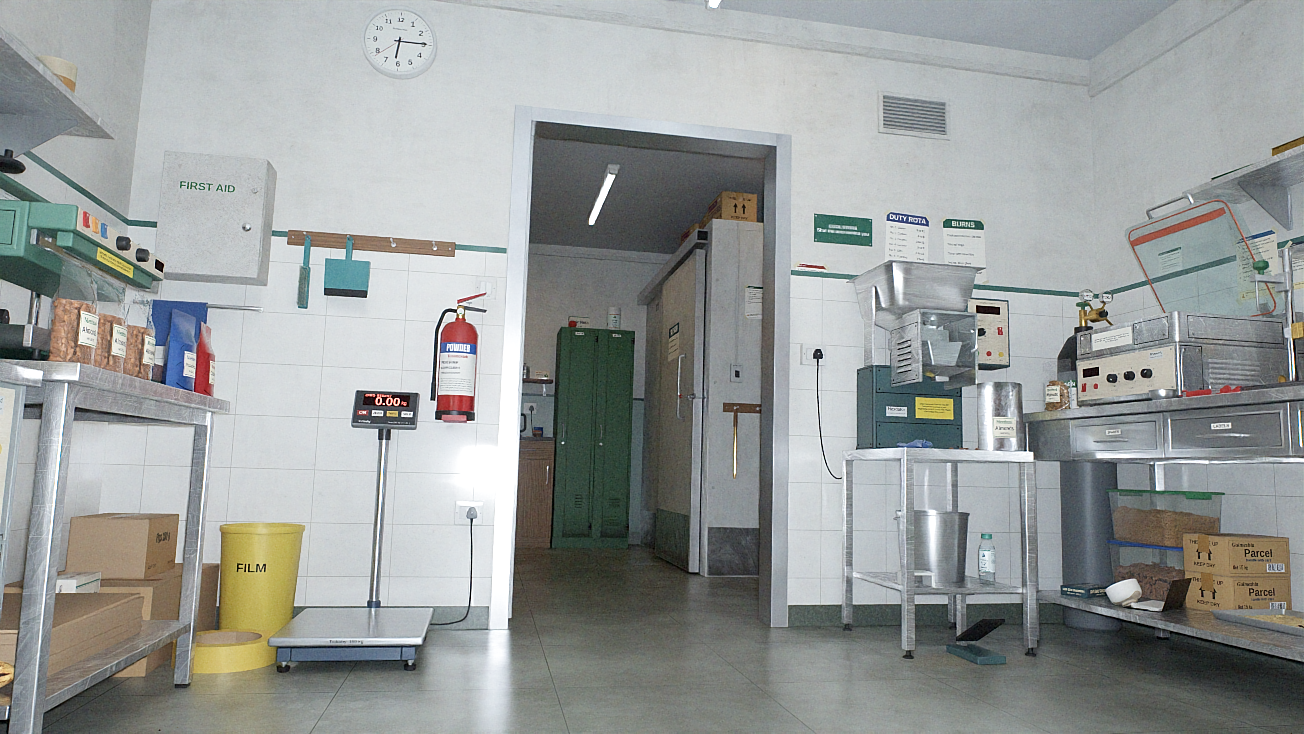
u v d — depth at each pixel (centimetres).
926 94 398.2
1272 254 313.1
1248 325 284.2
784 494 361.7
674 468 585.5
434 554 331.2
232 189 316.6
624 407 706.9
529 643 307.9
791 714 225.5
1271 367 284.3
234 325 325.7
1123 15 377.3
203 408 229.6
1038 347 394.7
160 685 235.5
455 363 324.1
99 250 192.0
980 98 403.9
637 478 748.8
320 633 260.0
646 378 748.6
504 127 356.0
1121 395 301.1
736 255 546.8
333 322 333.2
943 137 395.7
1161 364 283.7
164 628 224.7
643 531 725.6
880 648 315.7
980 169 399.6
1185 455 263.7
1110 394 306.6
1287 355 286.2
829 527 364.7
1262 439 237.4
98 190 297.5
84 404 167.0
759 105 380.5
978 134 401.5
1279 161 284.5
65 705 213.4
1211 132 343.8
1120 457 291.1
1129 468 378.6
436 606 329.1
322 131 340.9
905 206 389.5
